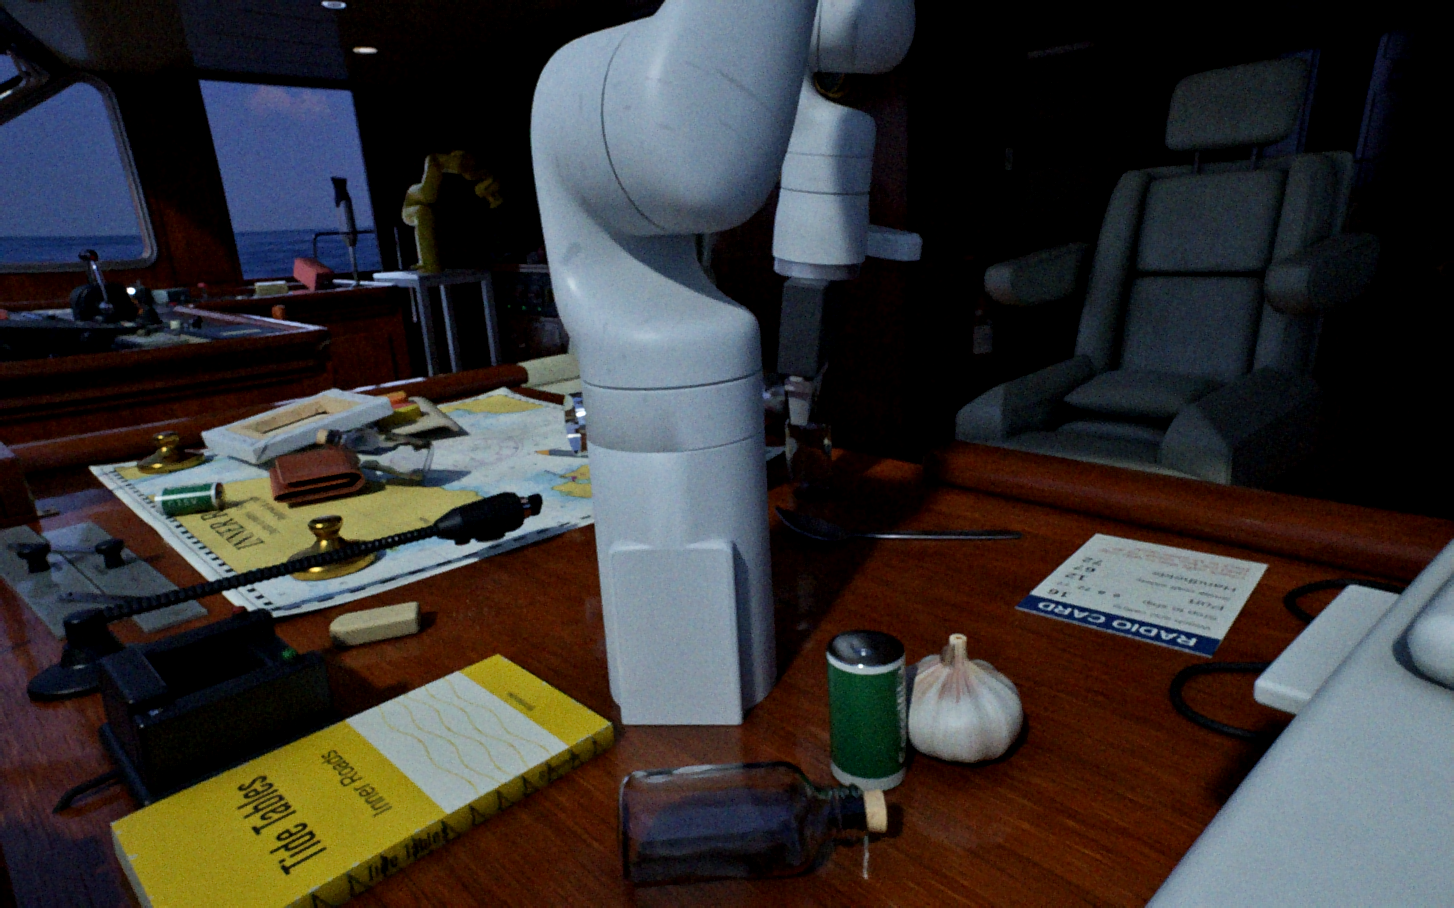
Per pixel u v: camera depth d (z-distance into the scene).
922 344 3.693
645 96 0.359
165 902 0.342
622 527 0.430
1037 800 0.381
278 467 0.881
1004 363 4.164
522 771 0.399
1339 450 3.809
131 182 4.095
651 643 0.437
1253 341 2.090
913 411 3.720
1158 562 0.606
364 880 0.353
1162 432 1.941
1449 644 0.212
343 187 3.191
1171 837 0.358
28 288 3.927
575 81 0.387
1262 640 0.502
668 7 0.363
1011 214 4.007
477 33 3.894
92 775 0.447
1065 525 0.682
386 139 4.811
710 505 0.421
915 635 0.524
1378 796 0.182
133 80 4.060
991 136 3.804
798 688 0.474
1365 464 3.616
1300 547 0.596
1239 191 2.104
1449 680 0.214
